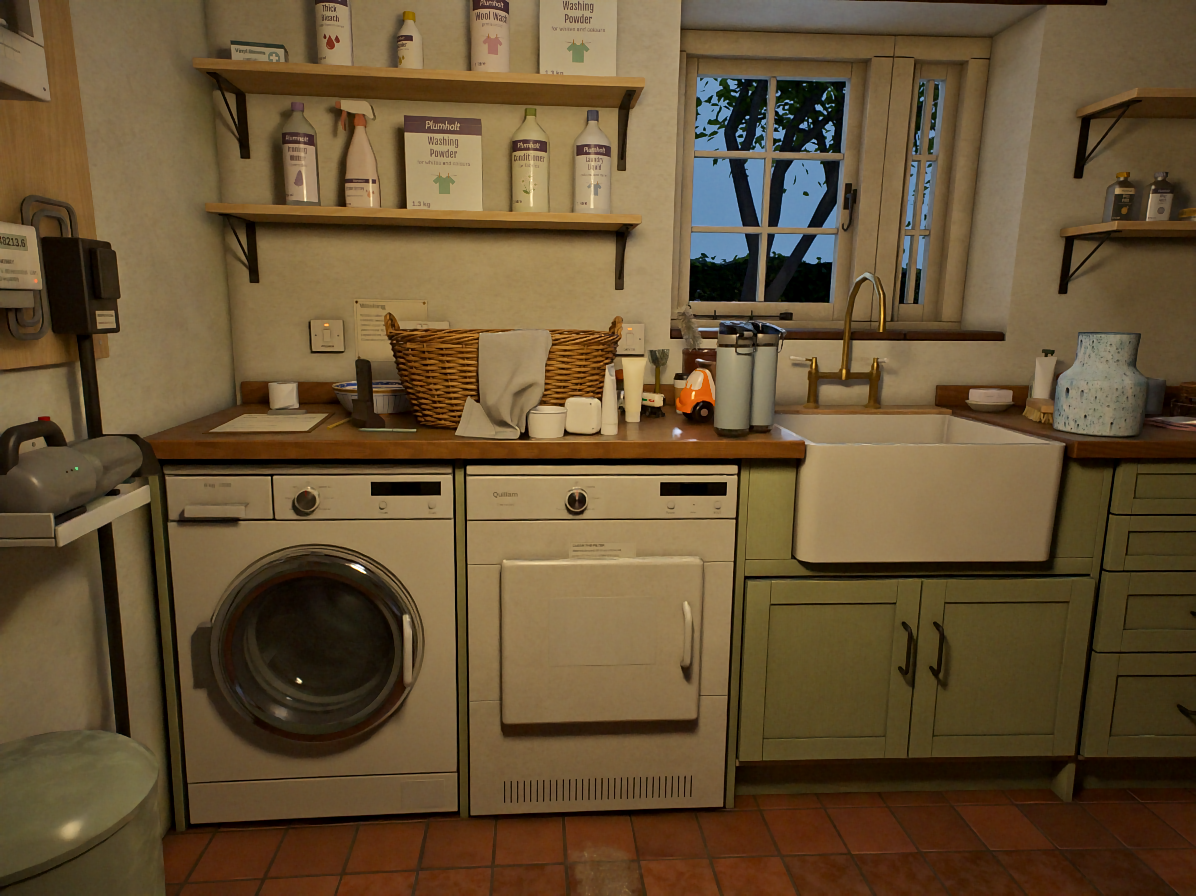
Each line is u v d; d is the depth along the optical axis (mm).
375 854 1771
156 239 1782
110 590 1497
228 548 1734
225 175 2140
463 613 1801
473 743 1844
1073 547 1881
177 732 1802
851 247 2595
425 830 1852
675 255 2514
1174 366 2435
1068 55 2246
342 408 2153
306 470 1714
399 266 2214
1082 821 1933
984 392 2244
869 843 1831
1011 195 2361
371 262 2207
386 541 1758
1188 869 1785
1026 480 1798
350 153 2032
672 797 1907
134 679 1687
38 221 1297
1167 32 2255
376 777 1860
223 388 2153
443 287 2233
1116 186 2192
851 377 2300
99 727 1557
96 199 1545
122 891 1001
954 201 2550
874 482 1773
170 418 1843
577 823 1879
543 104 2151
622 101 2092
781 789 1999
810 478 1767
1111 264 2363
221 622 1715
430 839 1819
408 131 2004
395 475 1731
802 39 2426
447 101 2138
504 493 1737
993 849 1825
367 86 2007
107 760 1052
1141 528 1863
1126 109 2129
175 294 1872
